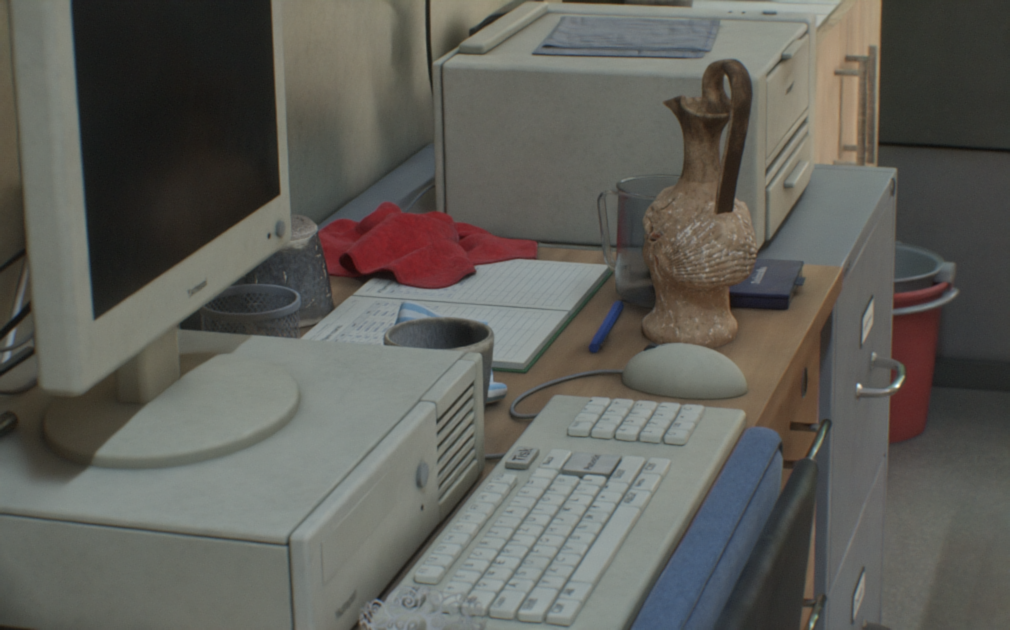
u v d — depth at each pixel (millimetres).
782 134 2498
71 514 1475
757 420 1896
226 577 1456
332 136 2626
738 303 2175
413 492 1621
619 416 1841
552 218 2445
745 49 2482
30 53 1388
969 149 4020
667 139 2385
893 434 3872
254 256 1702
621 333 2112
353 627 1538
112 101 1461
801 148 2599
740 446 1629
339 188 2659
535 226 2453
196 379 1657
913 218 4076
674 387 1947
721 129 2020
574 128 2410
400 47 2826
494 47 2516
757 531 1572
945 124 3995
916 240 4086
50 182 1409
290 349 1773
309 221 2153
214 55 1607
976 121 3978
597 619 1506
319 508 1474
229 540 1448
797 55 2557
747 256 2026
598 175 2417
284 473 1532
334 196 2646
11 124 1914
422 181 2760
